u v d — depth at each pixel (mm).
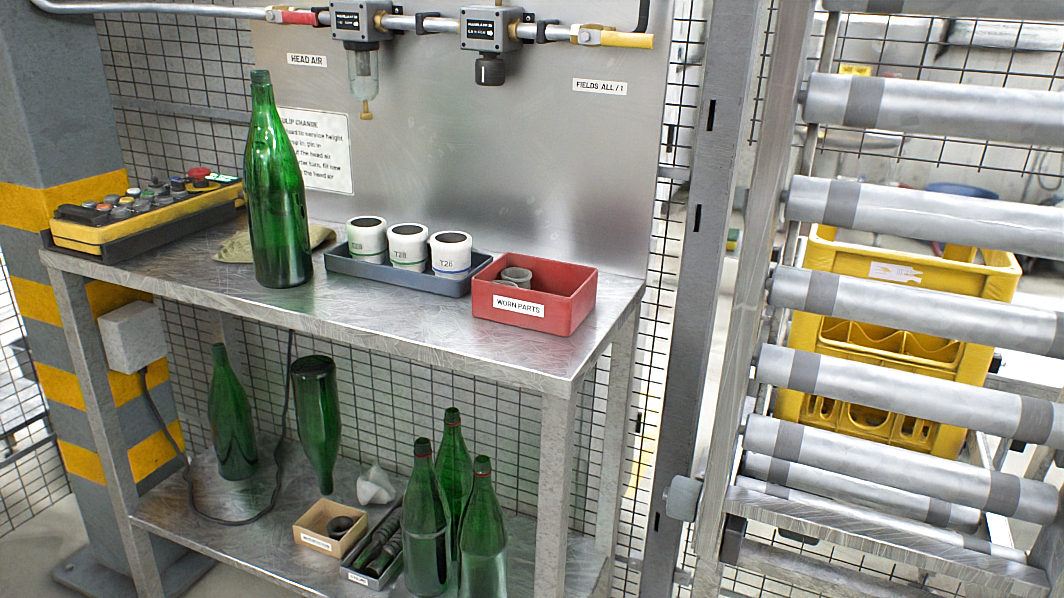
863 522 901
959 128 685
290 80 1286
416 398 1586
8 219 1361
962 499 852
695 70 4493
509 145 1165
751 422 938
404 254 1117
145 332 1484
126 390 1539
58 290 1229
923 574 1762
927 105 686
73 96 1309
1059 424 772
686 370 1205
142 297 1531
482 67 1059
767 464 1207
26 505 1968
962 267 1062
